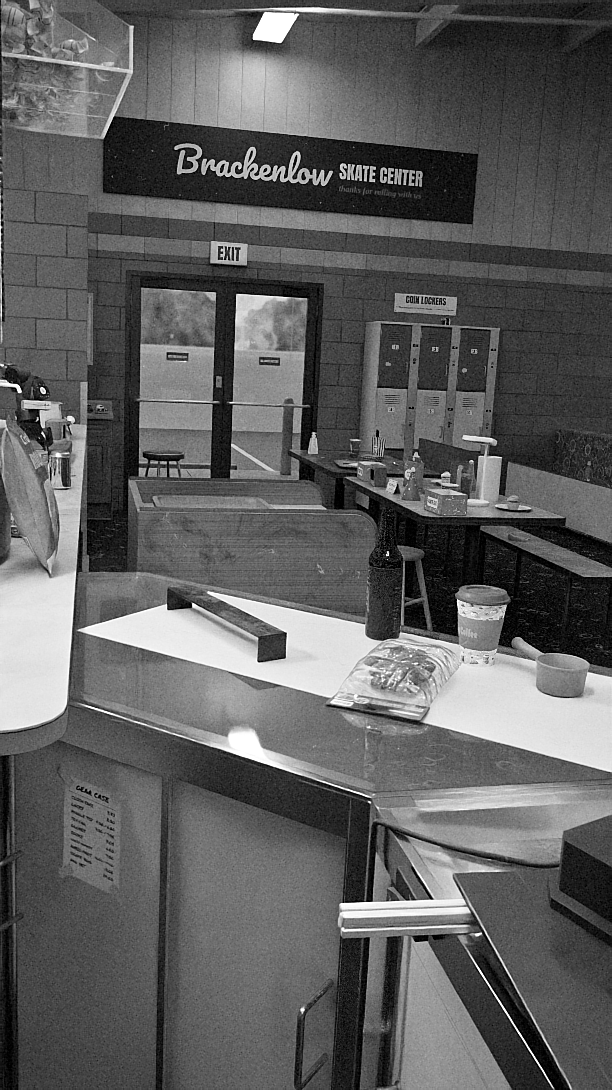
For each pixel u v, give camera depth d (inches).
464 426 342.76
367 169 334.08
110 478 315.10
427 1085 35.76
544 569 273.24
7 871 54.22
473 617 56.39
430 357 334.82
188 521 83.52
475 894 30.50
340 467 247.73
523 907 29.89
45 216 242.23
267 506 98.40
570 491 206.01
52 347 248.92
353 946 40.85
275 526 85.36
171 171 319.95
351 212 335.83
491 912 29.53
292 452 283.96
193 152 320.28
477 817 39.51
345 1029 41.71
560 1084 23.89
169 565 83.93
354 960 40.92
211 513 83.83
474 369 339.29
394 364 332.45
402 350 332.08
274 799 42.14
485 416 343.86
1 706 43.61
